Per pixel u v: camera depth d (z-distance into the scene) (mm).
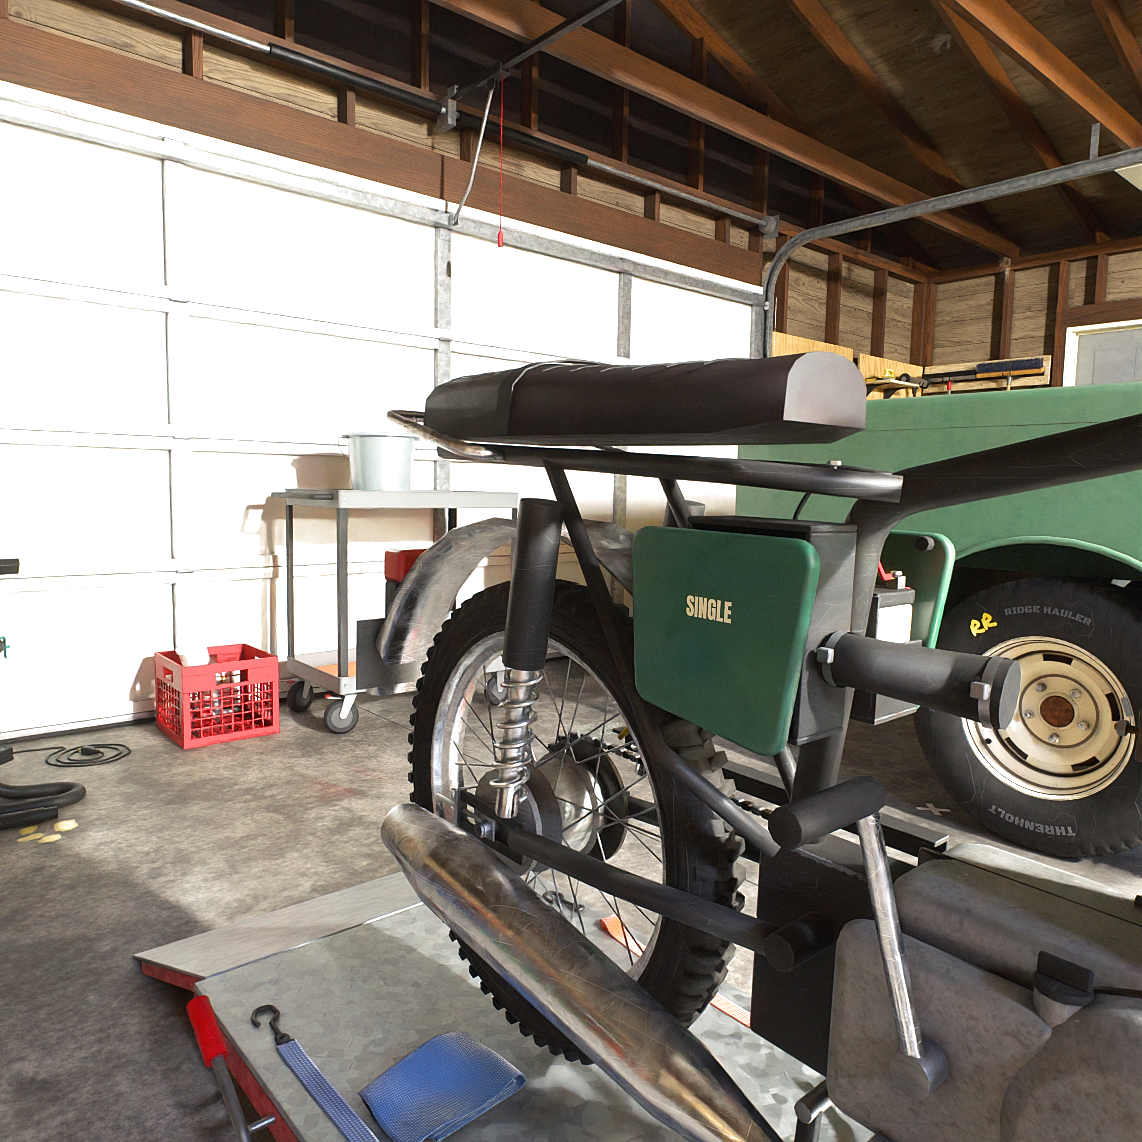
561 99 4309
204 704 3216
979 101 4992
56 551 2942
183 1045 1365
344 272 3530
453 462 3957
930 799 2536
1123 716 2069
